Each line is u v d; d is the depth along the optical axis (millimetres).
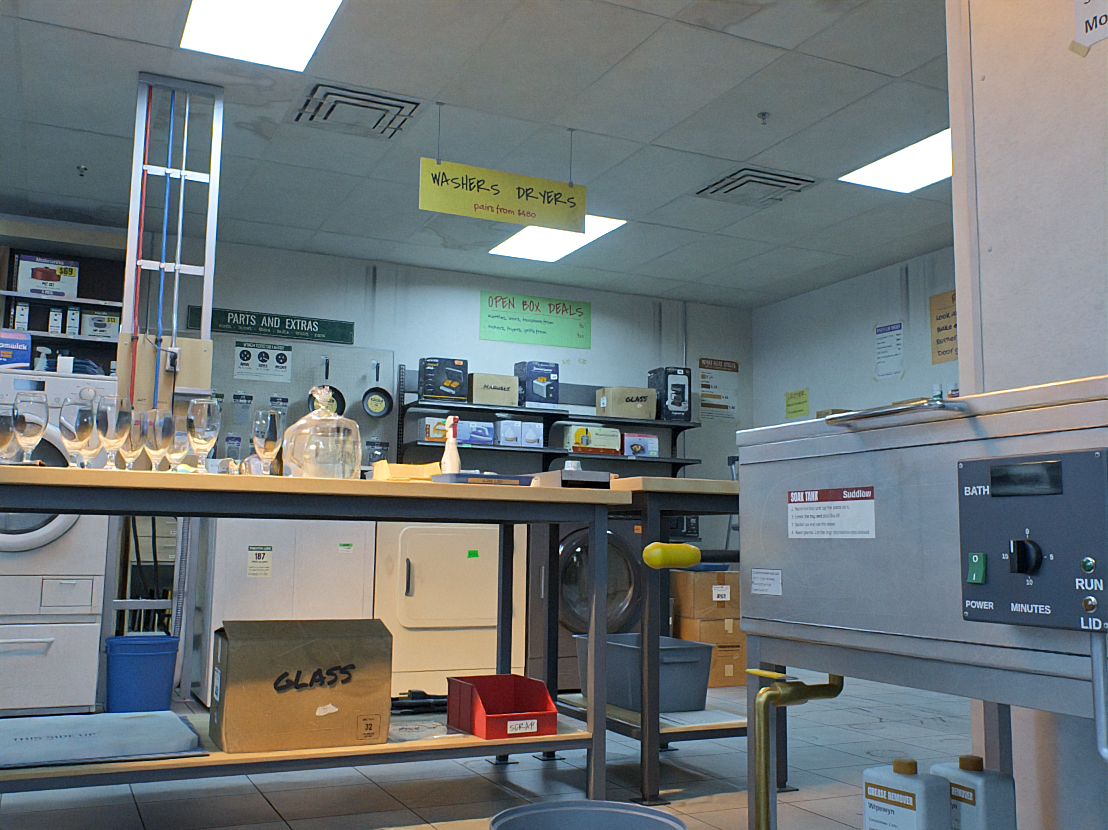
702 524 9173
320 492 2584
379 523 4784
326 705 2632
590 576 2955
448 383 7872
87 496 2410
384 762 2633
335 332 7953
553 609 3589
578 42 4570
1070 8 2103
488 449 8256
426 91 5086
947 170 6068
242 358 7624
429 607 4807
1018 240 2180
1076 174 2065
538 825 1666
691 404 9260
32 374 4238
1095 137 2032
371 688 2682
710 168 6065
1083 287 2033
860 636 1555
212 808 2815
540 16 4351
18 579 4140
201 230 7425
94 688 4206
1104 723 1154
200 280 7585
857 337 8354
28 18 4428
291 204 6825
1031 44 2184
